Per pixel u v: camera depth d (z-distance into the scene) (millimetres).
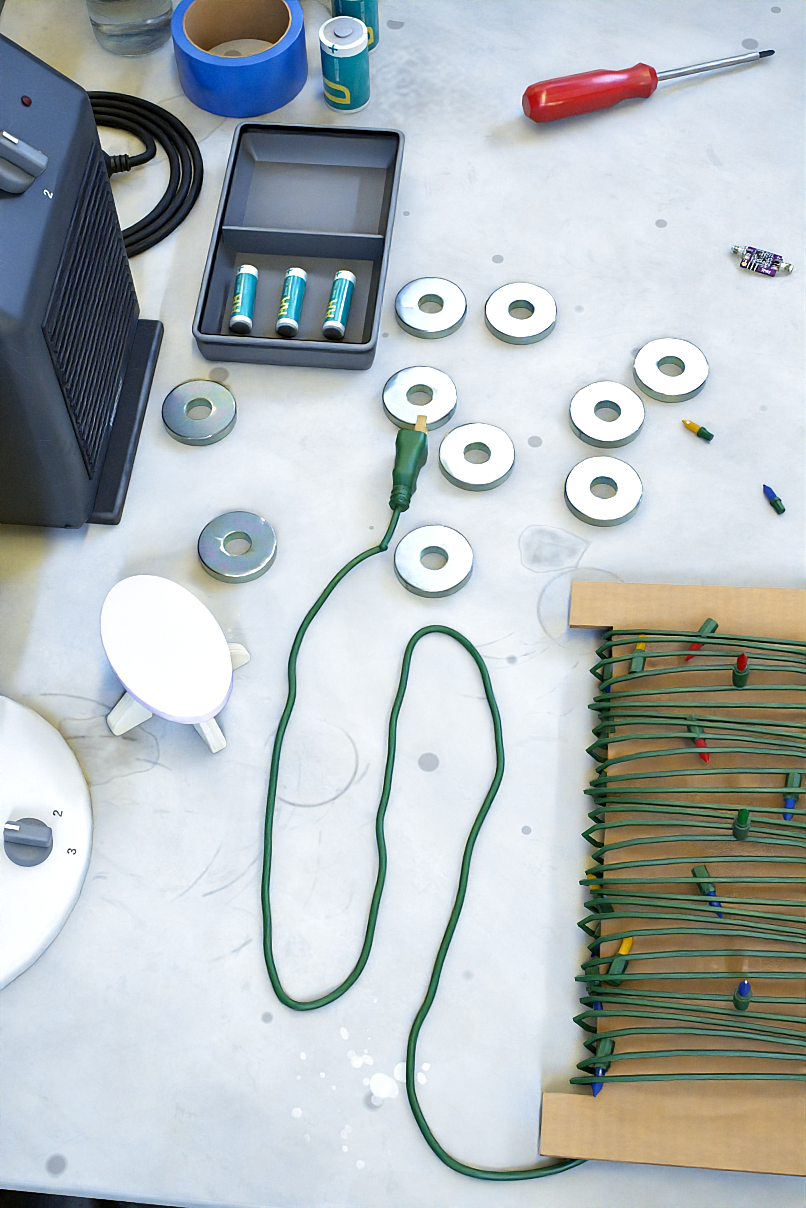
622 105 1201
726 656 919
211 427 1046
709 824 866
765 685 905
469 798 918
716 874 867
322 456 1042
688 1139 798
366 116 1201
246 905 888
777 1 1257
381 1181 812
